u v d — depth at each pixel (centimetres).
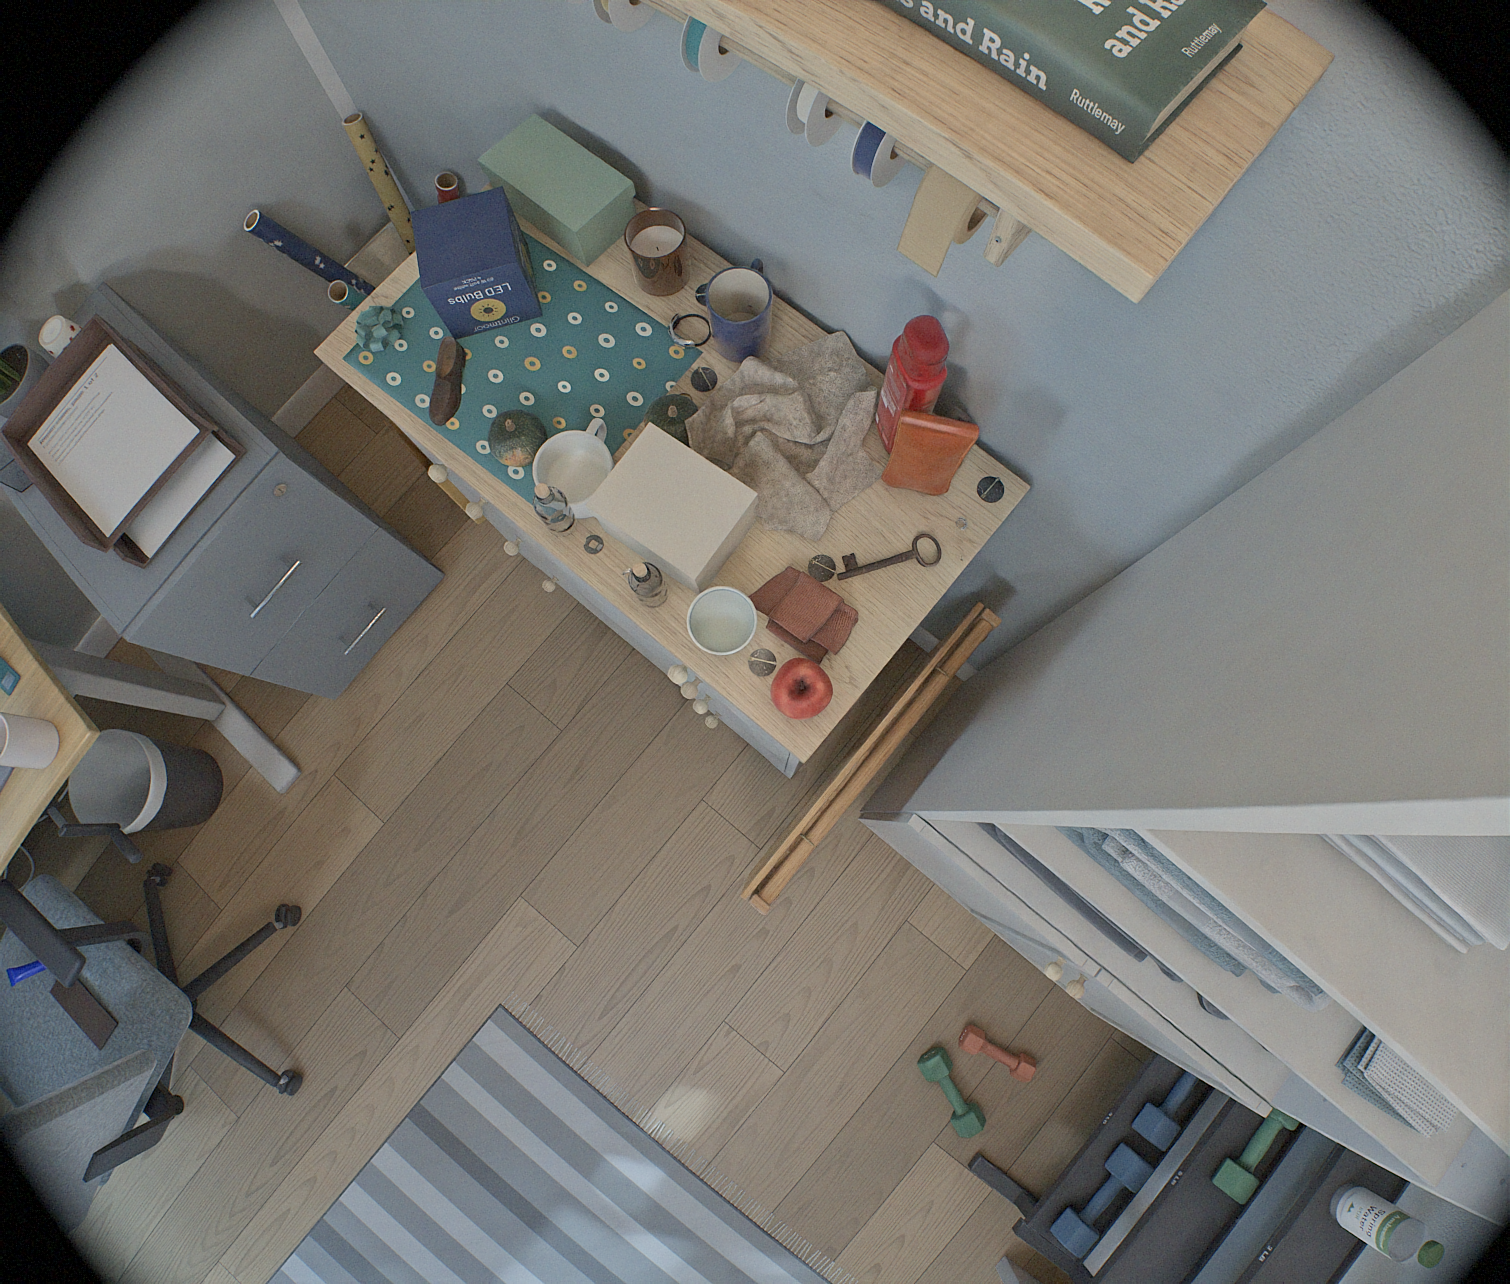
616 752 182.8
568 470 97.9
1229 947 66.5
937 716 180.1
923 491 97.2
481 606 188.1
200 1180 165.4
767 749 148.0
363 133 145.4
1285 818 29.8
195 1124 167.6
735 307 100.5
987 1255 165.6
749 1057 172.4
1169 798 39.3
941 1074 166.2
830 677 94.7
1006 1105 171.1
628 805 180.9
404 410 99.9
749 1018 173.7
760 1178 168.2
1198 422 72.4
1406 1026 43.3
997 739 93.7
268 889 176.9
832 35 37.1
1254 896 44.6
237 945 174.6
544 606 188.2
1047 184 35.7
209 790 174.5
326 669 169.3
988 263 74.4
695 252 103.8
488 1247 164.2
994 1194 167.8
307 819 179.6
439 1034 172.3
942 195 59.5
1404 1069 69.0
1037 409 88.2
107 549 107.8
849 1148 169.4
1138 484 86.4
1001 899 107.8
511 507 97.8
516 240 94.0
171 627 122.0
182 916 175.4
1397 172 41.4
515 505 97.8
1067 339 75.7
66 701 109.4
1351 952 44.1
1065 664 89.8
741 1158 168.8
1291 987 66.5
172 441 110.1
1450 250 42.8
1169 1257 118.7
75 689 136.0
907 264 82.7
